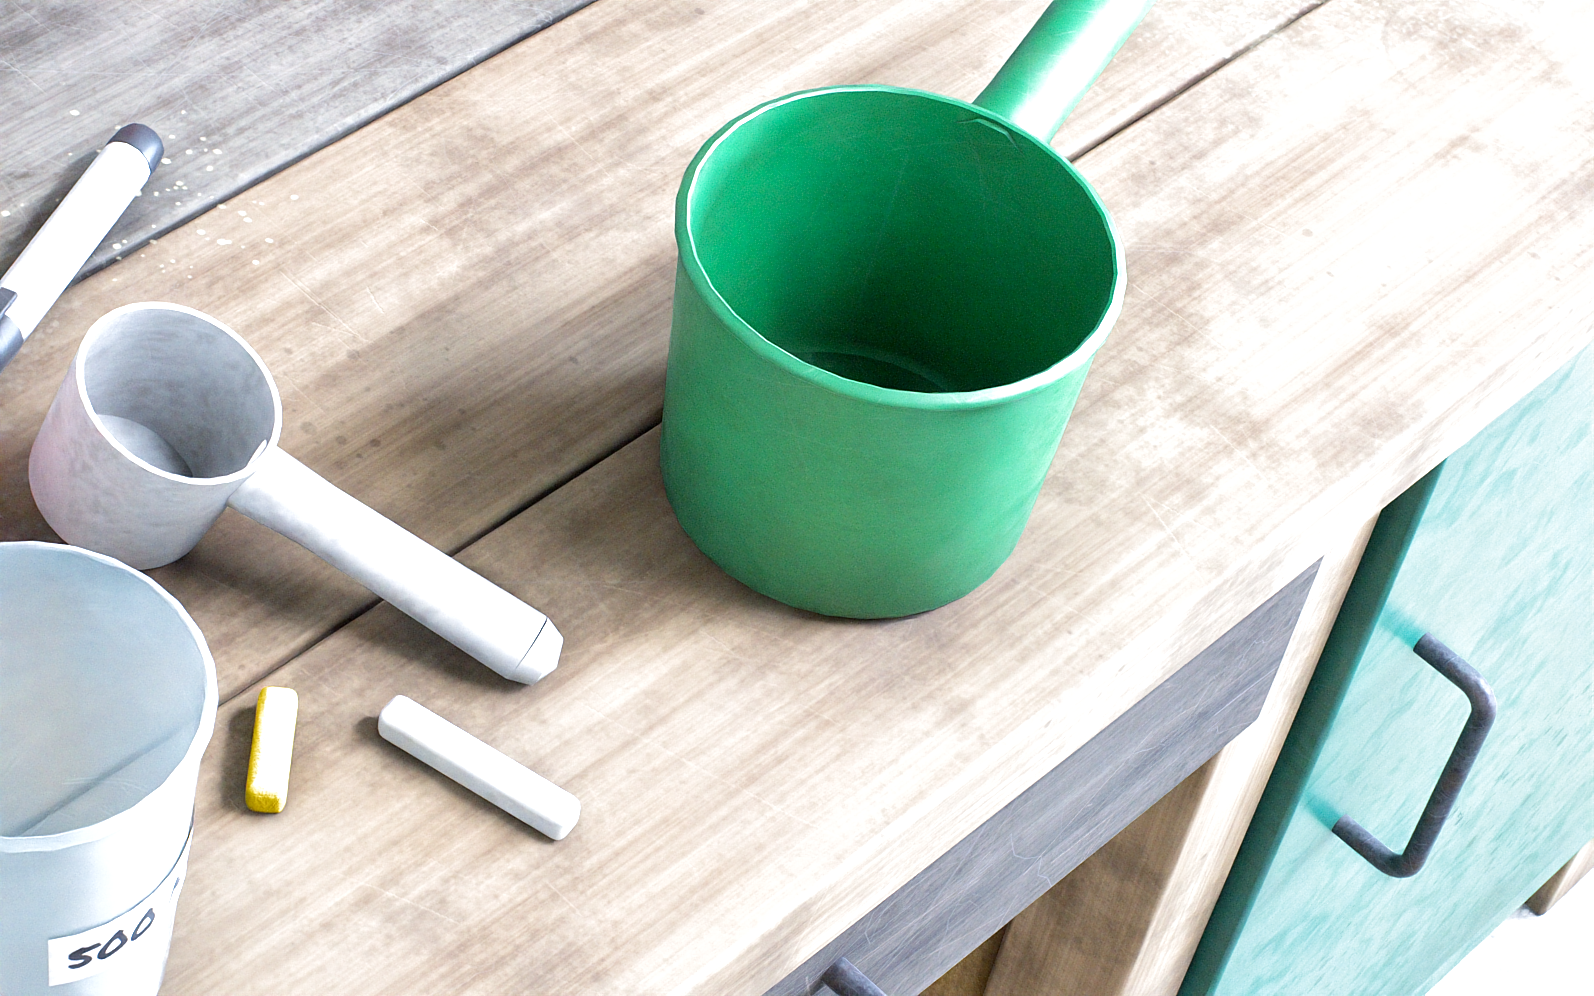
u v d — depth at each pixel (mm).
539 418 1058
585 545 1027
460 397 1059
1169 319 1127
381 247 1095
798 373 940
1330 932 1579
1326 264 1156
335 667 983
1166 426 1095
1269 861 1408
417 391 1057
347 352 1064
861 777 986
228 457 1000
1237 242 1157
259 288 1076
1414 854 1421
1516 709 1580
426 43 1160
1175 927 1407
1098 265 1001
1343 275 1154
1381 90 1221
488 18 1173
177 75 1132
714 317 957
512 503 1035
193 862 932
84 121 1111
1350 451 1101
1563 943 2064
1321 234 1166
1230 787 1334
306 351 1061
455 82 1150
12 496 1006
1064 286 1025
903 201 1048
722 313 950
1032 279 1039
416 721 961
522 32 1173
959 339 1074
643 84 1163
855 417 949
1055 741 1032
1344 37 1237
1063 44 1046
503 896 941
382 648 990
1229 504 1078
